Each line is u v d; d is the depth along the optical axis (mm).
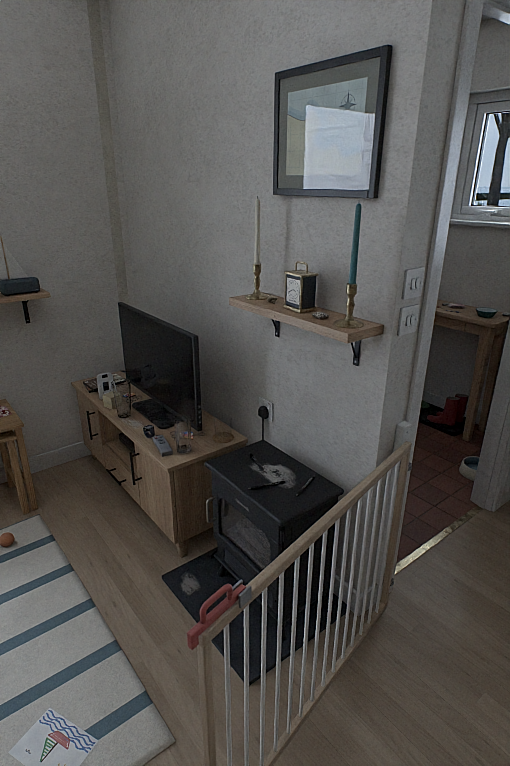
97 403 2431
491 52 2729
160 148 2190
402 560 2118
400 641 1746
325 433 1761
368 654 1697
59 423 2755
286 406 1907
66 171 2370
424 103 1198
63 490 2586
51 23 2146
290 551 1097
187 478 1983
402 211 1297
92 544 2202
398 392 1545
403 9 1165
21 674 1613
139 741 1423
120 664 1649
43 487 2610
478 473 2448
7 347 2454
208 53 1770
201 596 1905
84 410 2663
